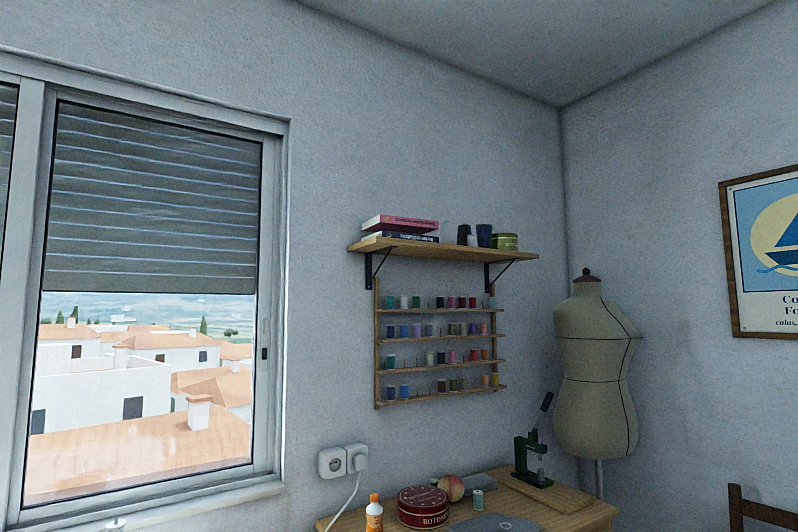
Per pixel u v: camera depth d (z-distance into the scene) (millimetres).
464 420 1481
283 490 1089
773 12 1302
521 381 1660
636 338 1424
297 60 1265
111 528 675
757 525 1273
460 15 1350
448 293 1499
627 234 1671
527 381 1679
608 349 1381
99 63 984
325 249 1254
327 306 1239
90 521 916
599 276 1767
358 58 1387
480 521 1106
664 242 1548
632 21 1385
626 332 1423
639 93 1658
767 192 1283
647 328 1585
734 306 1335
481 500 1191
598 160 1798
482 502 1194
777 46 1290
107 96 1038
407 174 1451
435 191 1513
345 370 1250
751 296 1305
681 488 1458
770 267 1268
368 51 1412
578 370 1436
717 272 1397
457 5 1306
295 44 1266
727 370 1359
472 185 1619
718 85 1422
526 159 1814
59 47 945
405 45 1499
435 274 1475
